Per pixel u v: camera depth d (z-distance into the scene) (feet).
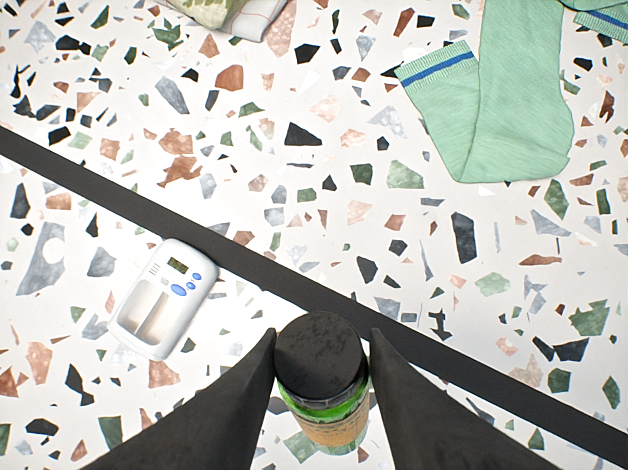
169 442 0.235
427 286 1.082
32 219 1.184
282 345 0.428
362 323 1.074
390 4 1.245
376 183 1.143
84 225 1.171
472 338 1.051
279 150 1.178
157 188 1.178
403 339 1.060
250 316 1.095
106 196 1.183
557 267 1.071
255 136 1.190
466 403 1.023
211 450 0.231
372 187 1.141
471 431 0.248
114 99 1.241
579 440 0.991
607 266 1.064
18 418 1.081
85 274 1.144
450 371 1.039
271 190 1.157
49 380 1.095
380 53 1.216
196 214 1.157
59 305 1.132
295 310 1.091
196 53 1.253
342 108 1.190
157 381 1.078
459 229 1.105
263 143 1.185
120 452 0.225
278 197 1.152
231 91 1.222
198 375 1.075
